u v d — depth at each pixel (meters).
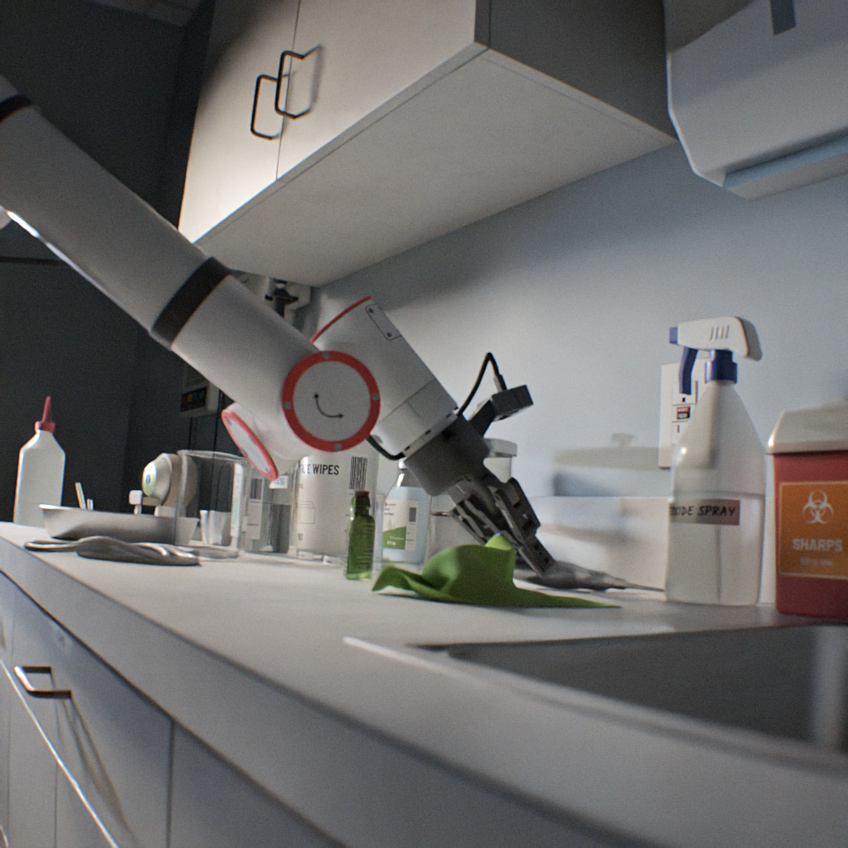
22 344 2.651
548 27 0.814
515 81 0.825
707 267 0.870
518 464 1.098
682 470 0.721
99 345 2.795
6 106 0.578
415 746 0.198
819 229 0.754
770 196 0.806
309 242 1.394
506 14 0.783
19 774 0.830
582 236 1.043
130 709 0.474
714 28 0.723
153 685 0.376
